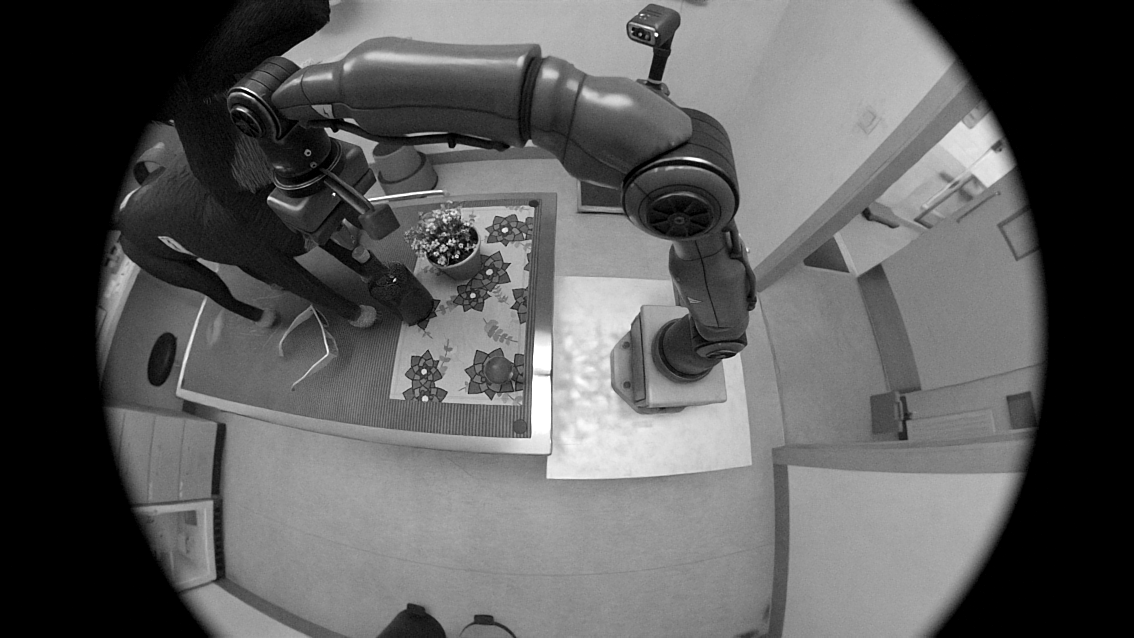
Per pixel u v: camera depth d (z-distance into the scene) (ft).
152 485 1.634
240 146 0.460
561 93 0.346
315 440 3.759
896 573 1.419
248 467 3.384
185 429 2.539
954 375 2.868
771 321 4.906
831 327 4.947
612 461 2.018
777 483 3.776
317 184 0.551
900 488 1.737
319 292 1.208
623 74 4.131
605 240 5.331
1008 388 1.794
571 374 2.238
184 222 0.518
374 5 2.396
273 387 1.445
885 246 6.143
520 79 0.319
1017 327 1.642
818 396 4.408
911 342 3.917
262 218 0.682
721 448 2.065
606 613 3.134
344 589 2.907
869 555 1.835
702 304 0.866
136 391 2.126
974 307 2.471
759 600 3.124
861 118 1.994
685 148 0.391
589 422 2.114
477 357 1.606
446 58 0.305
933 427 3.124
